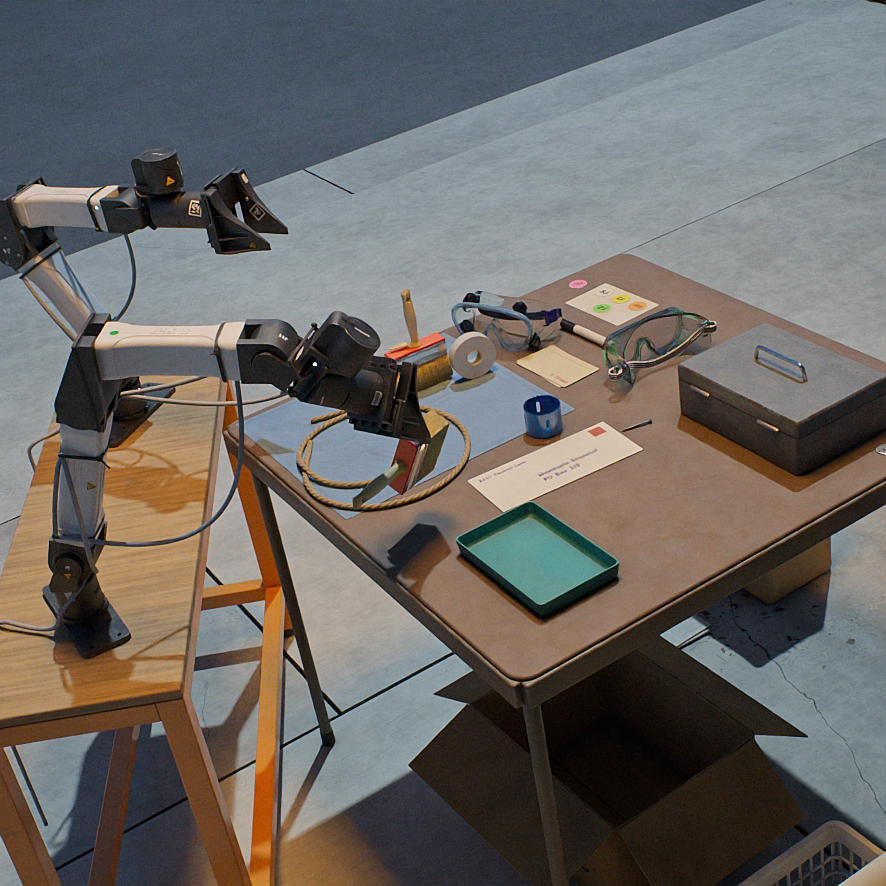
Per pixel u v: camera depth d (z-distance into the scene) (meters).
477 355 2.358
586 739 2.601
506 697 1.744
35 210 2.315
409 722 2.724
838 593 2.848
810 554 2.857
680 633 2.802
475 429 2.219
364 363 1.761
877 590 2.838
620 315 2.467
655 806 2.153
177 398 2.557
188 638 1.968
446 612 1.845
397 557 1.965
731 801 2.189
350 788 2.600
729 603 2.874
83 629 1.994
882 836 2.320
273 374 1.753
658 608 1.793
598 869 2.235
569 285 2.598
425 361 2.329
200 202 2.157
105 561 2.148
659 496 1.991
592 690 2.576
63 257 2.408
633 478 2.039
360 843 2.483
